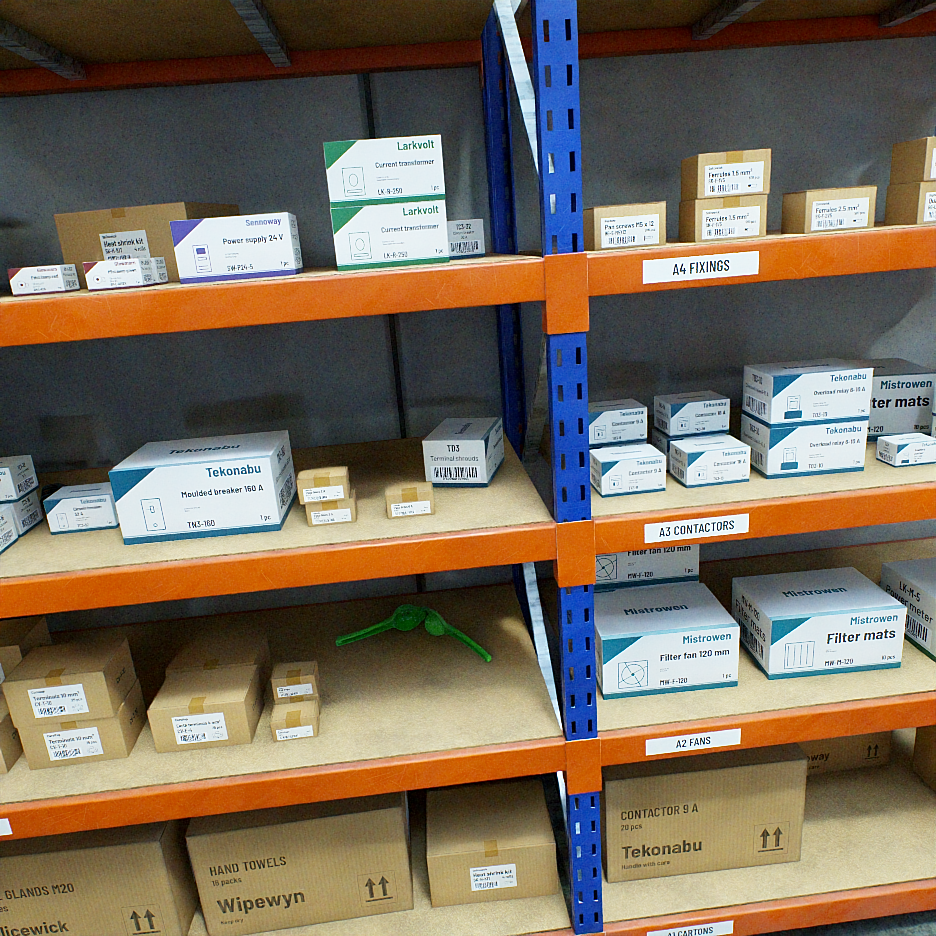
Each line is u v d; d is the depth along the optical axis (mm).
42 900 1304
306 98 1436
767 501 1107
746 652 1395
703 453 1166
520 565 1751
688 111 1502
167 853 1311
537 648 1551
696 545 1409
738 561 1767
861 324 1662
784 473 1190
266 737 1260
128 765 1217
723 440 1215
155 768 1205
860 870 1392
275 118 1441
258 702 1311
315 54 1373
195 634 1627
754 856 1409
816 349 1670
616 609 1349
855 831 1481
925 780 1587
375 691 1366
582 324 996
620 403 1265
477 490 1252
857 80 1513
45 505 1185
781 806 1379
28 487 1221
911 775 1614
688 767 1352
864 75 1512
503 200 1513
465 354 1605
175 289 944
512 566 1742
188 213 1156
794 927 1348
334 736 1249
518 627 1549
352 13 1178
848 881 1372
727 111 1509
